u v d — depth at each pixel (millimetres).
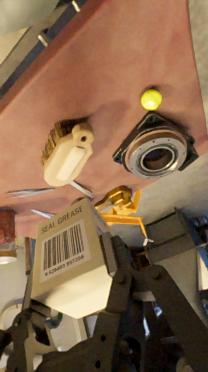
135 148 319
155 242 3273
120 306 80
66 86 225
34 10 358
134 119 307
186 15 182
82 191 455
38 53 663
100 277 112
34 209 492
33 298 112
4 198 409
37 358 85
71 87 228
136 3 163
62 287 110
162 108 299
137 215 2869
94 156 368
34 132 276
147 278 84
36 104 236
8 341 99
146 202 2471
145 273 87
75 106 256
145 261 6753
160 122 301
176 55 219
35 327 105
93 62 206
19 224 555
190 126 358
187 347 55
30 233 645
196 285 2444
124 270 95
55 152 266
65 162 275
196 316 61
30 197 436
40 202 470
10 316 2117
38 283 118
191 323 60
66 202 508
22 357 78
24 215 510
